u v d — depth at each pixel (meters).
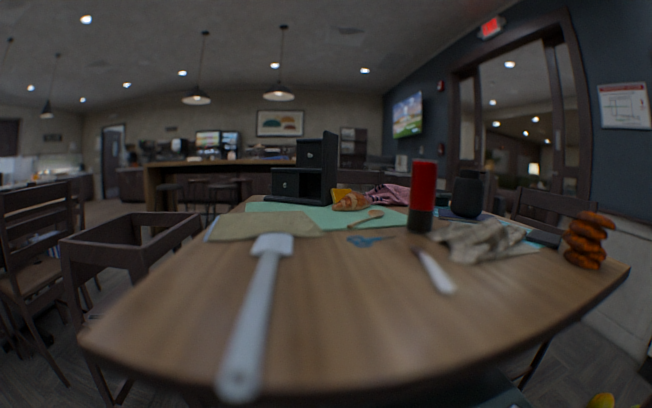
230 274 0.279
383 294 0.248
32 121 2.475
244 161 2.478
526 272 0.272
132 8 1.405
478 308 0.205
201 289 0.236
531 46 1.820
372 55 3.354
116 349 0.119
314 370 0.142
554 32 0.951
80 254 0.354
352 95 5.306
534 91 3.121
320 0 1.953
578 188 1.041
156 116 4.899
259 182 4.928
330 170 0.750
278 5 2.029
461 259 0.334
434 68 2.981
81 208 1.073
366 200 0.726
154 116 4.891
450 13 1.826
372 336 0.180
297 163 0.769
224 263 0.310
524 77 2.751
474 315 0.194
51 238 0.544
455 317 0.196
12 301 0.306
